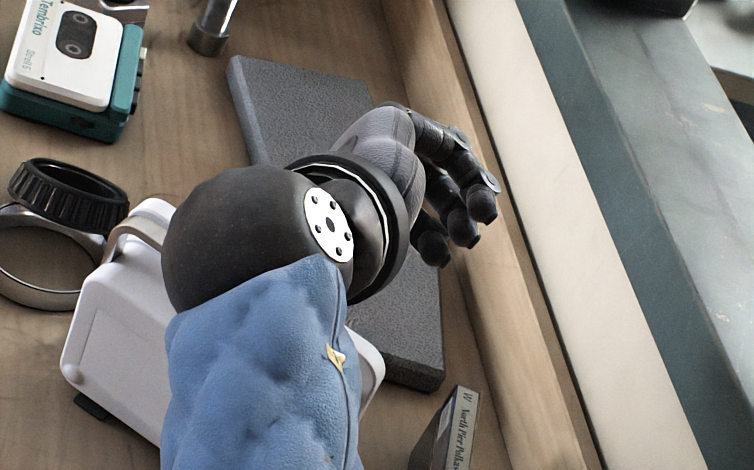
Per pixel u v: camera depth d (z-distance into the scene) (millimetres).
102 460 783
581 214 932
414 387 927
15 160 943
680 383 778
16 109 973
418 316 955
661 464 793
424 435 866
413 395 927
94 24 1041
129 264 756
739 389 731
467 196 707
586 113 938
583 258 918
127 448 796
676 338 790
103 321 761
